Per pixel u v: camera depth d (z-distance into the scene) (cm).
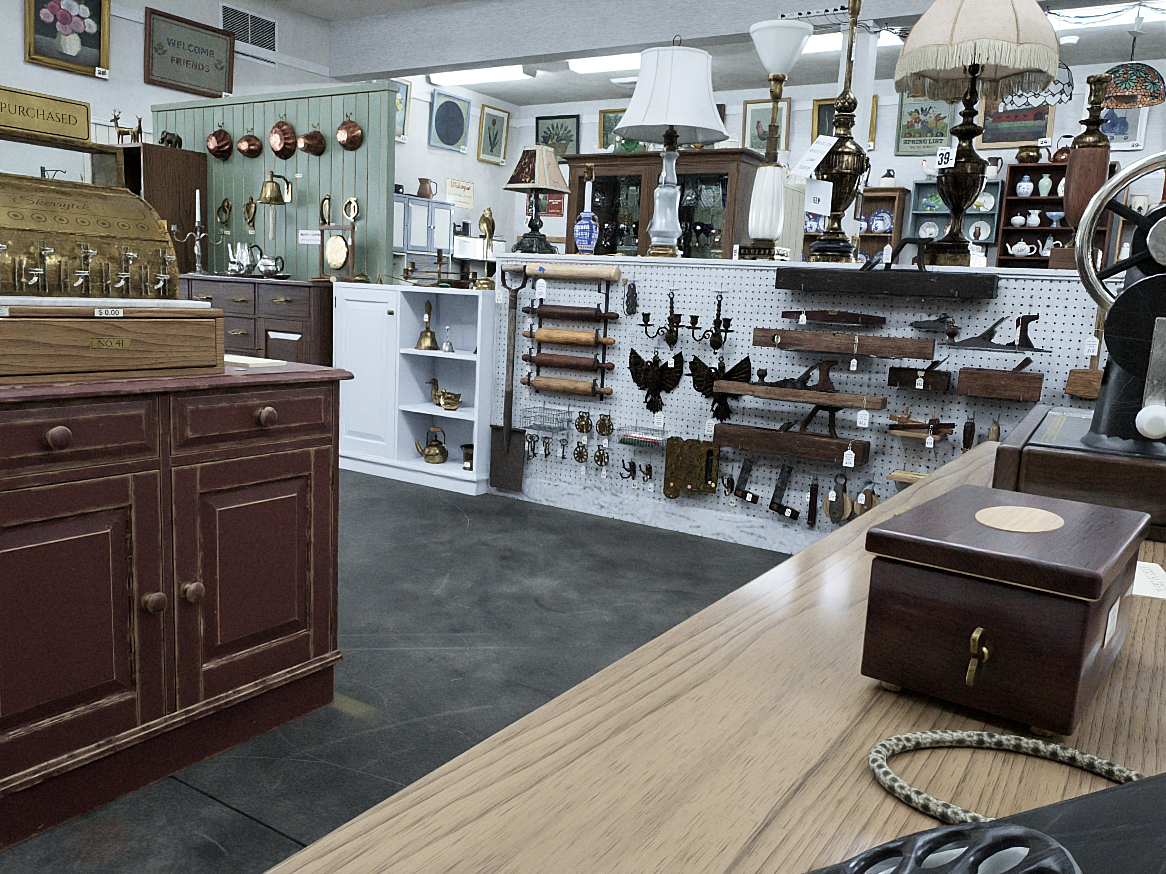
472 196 1079.3
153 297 169.6
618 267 369.8
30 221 152.6
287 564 188.6
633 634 256.2
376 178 473.2
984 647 36.6
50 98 168.3
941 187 307.5
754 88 968.6
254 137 514.3
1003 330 299.3
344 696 208.7
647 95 349.7
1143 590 57.8
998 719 38.6
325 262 499.4
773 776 33.0
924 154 885.4
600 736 35.3
